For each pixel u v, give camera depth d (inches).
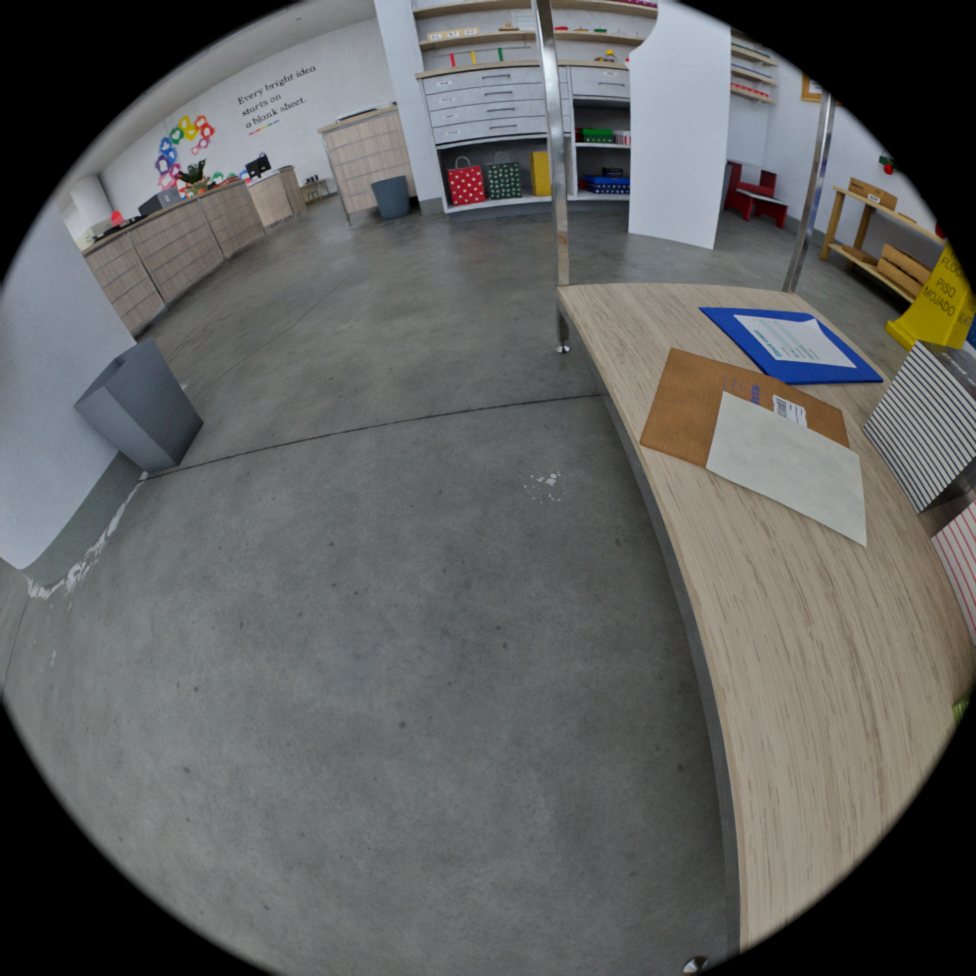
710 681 9.04
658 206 45.55
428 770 13.00
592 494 20.53
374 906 8.82
